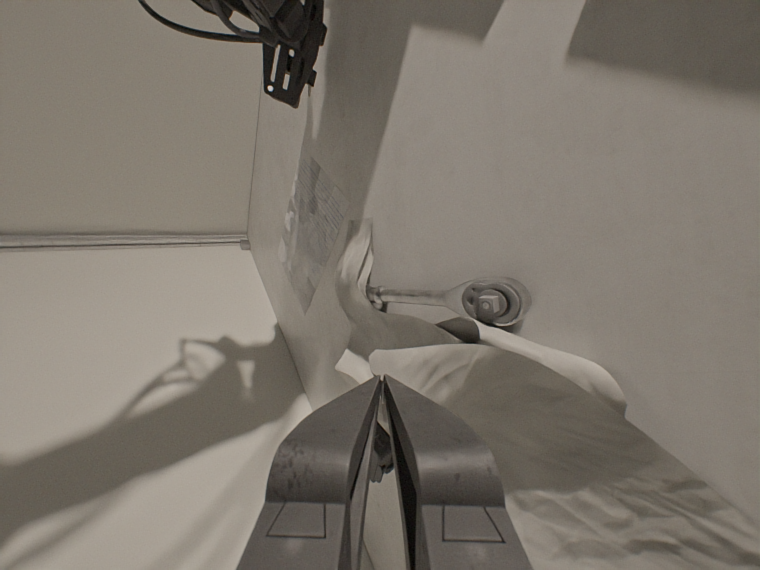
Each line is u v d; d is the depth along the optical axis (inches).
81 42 17.06
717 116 4.60
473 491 2.10
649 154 5.29
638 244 5.54
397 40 10.34
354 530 2.87
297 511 2.06
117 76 18.91
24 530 12.27
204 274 27.98
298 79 12.51
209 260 29.79
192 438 17.25
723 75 4.51
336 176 15.02
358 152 13.11
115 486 14.38
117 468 14.92
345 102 13.59
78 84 18.19
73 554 12.30
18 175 19.64
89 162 21.29
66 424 15.43
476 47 7.87
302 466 2.22
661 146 5.15
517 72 7.05
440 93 9.02
